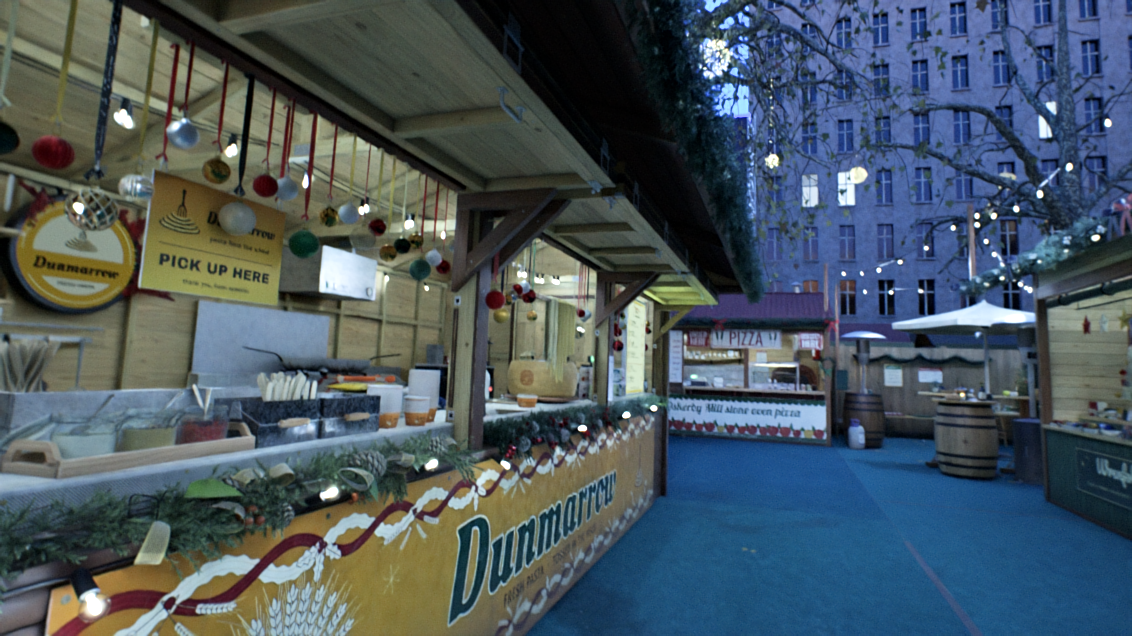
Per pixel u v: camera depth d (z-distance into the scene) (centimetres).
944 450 777.8
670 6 130.1
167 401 150.6
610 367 409.3
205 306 398.8
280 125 334.6
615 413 415.3
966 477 758.6
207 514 116.1
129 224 341.5
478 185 223.3
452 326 232.7
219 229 145.7
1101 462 530.6
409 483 188.4
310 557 148.1
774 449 991.0
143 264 128.2
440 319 686.2
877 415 1054.7
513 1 169.9
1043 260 493.2
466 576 222.3
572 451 337.1
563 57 197.0
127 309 353.7
